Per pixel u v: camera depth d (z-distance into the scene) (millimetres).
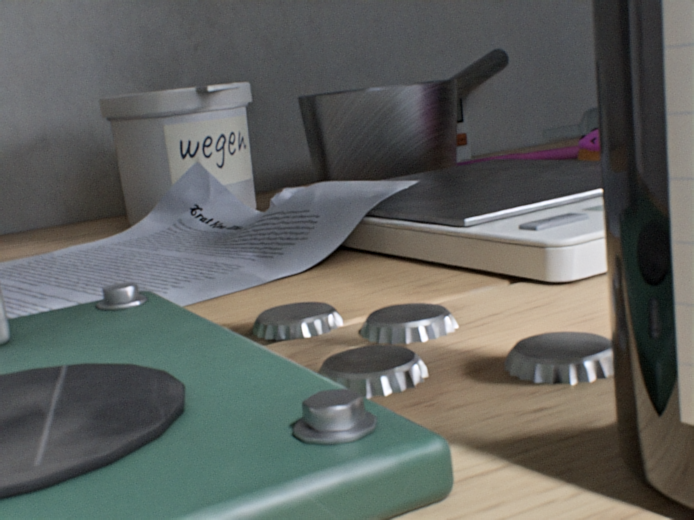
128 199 628
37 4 686
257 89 771
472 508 188
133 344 287
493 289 362
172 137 597
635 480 193
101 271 491
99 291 440
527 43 892
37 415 222
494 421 231
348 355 277
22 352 292
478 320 322
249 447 195
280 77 779
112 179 724
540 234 366
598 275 366
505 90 886
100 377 246
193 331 294
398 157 627
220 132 608
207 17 745
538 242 357
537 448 213
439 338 306
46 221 705
